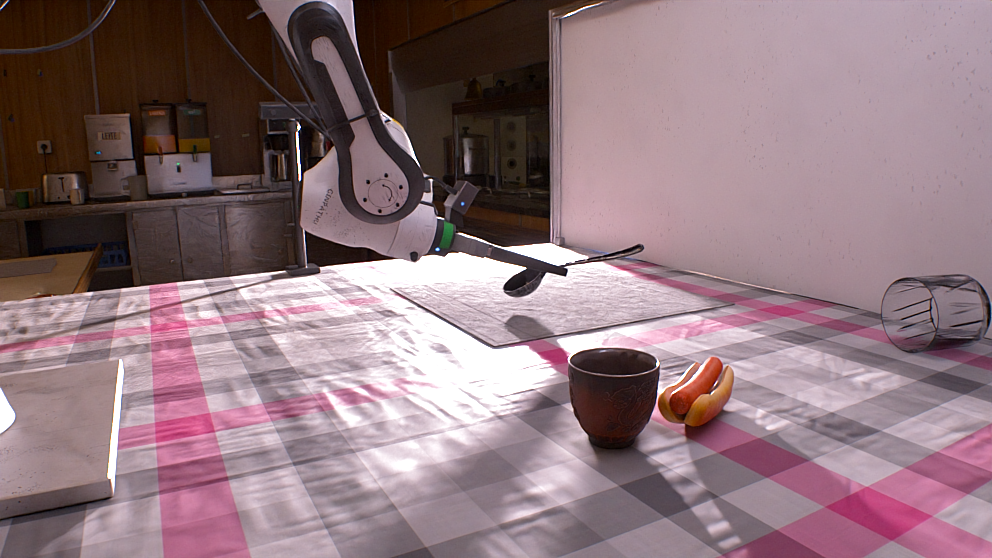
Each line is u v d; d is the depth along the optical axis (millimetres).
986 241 784
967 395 613
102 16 622
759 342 807
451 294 1099
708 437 549
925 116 831
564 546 403
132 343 854
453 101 4357
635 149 1365
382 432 574
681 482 476
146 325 945
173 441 557
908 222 872
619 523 426
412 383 694
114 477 485
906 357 733
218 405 639
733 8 1095
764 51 1049
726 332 854
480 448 541
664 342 817
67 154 4125
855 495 446
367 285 1195
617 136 1415
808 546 391
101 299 1125
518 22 2630
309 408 630
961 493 438
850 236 961
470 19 2988
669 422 582
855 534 400
